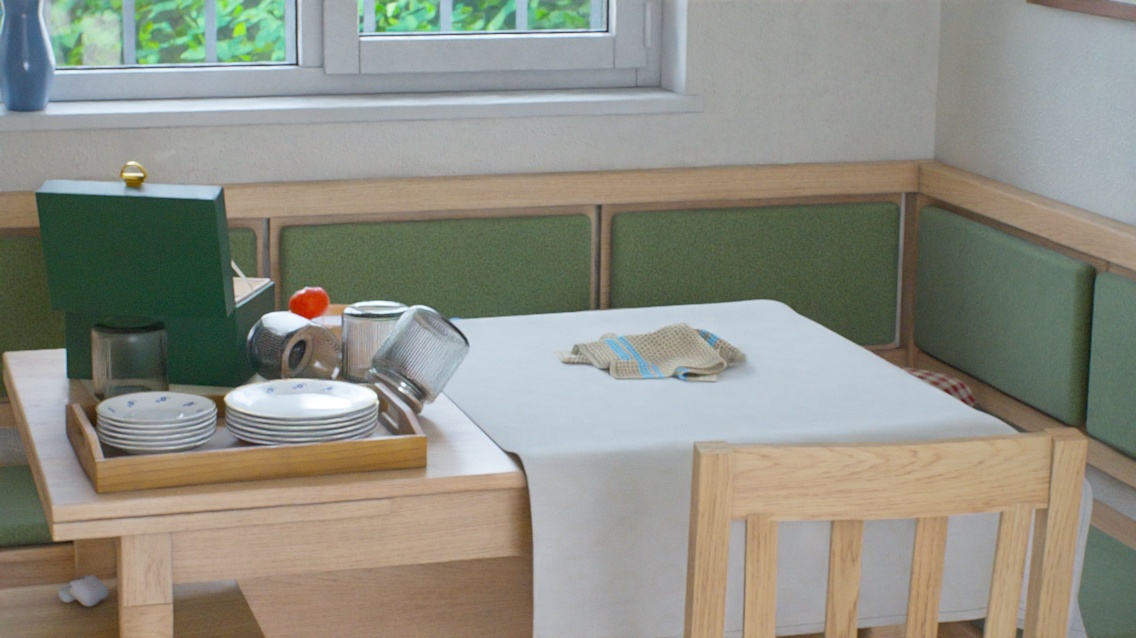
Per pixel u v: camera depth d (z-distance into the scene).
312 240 4.056
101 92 4.101
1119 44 3.788
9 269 3.916
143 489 2.786
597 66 4.331
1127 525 3.776
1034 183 4.083
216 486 2.804
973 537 3.041
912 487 2.392
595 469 2.896
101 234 3.177
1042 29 4.028
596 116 4.241
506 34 4.305
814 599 2.994
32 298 3.937
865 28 4.358
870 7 4.352
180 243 3.162
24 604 3.272
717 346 3.424
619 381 3.324
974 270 4.145
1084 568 3.448
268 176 4.090
